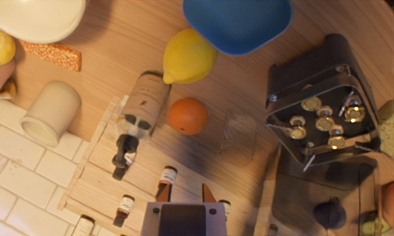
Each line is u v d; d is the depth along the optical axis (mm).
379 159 274
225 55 302
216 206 191
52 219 633
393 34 143
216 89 359
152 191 530
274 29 210
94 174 529
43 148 684
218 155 497
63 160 685
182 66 275
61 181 667
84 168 524
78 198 576
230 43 258
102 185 568
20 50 486
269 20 218
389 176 281
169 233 166
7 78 532
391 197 266
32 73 541
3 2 327
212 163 488
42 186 653
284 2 191
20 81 592
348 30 180
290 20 184
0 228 602
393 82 181
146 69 393
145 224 195
